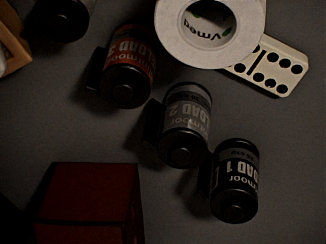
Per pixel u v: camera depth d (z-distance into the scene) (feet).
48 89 1.456
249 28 1.053
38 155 1.554
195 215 1.606
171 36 1.073
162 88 1.428
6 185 1.611
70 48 1.397
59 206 1.456
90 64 1.413
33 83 1.451
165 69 1.403
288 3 1.301
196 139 1.311
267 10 1.313
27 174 1.587
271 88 1.366
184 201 1.586
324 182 1.520
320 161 1.490
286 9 1.308
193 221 1.617
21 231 1.614
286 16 1.316
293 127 1.450
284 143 1.474
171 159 1.324
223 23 1.119
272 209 1.575
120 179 1.502
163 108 1.455
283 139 1.469
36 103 1.478
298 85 1.394
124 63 1.249
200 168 1.437
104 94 1.276
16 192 1.619
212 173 1.535
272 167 1.511
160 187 1.571
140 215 1.590
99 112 1.475
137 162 1.538
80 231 1.427
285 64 1.338
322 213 1.568
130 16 1.346
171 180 1.557
